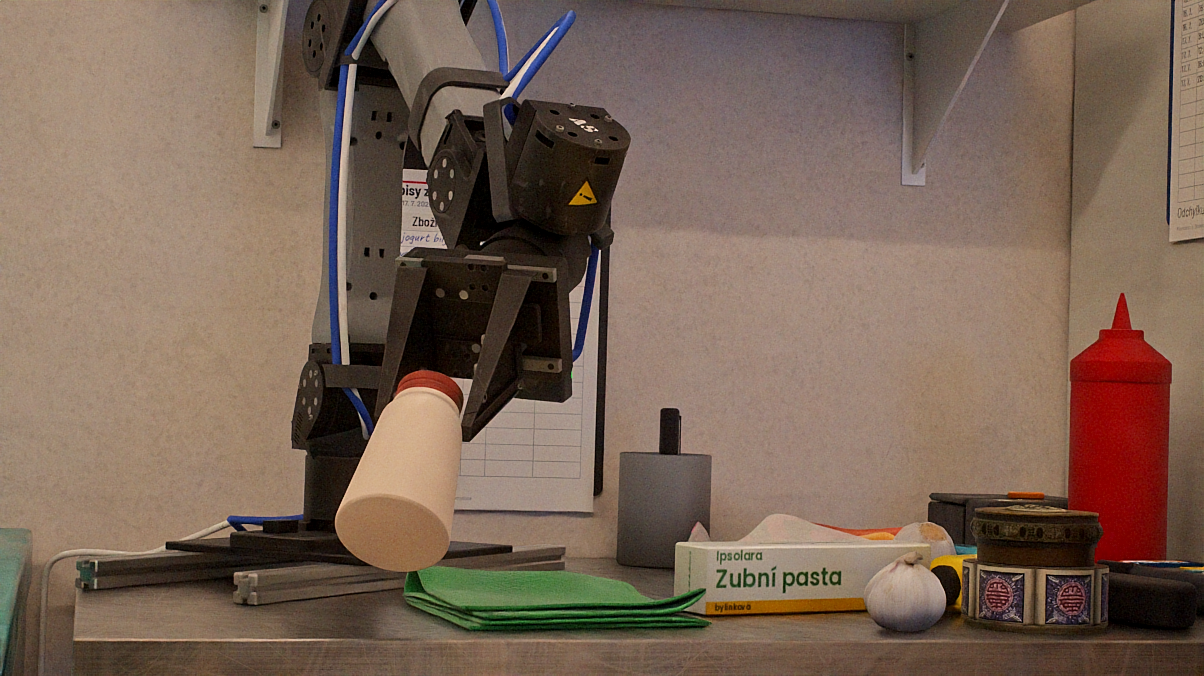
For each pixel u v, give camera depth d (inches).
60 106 67.52
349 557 55.49
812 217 73.66
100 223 67.74
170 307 68.22
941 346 74.73
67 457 67.32
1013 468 75.29
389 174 59.22
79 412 67.44
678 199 72.49
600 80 71.91
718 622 51.16
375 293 59.02
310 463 59.47
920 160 73.76
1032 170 75.75
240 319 68.76
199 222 68.51
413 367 45.90
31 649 66.91
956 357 74.86
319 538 56.61
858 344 73.97
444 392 44.28
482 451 70.37
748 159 73.14
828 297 73.74
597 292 71.48
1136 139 70.99
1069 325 75.34
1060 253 75.94
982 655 48.97
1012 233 75.50
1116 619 53.62
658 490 67.31
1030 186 75.71
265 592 52.02
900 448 74.26
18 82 67.22
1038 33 75.93
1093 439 63.32
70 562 67.27
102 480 67.57
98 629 45.65
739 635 48.41
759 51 73.33
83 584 54.57
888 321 74.26
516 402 70.70
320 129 69.54
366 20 56.49
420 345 46.16
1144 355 63.20
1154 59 69.98
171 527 68.06
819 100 73.83
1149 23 70.40
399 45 55.44
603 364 71.51
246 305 68.81
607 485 71.63
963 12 70.51
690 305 72.50
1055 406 75.75
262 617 49.09
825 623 51.71
